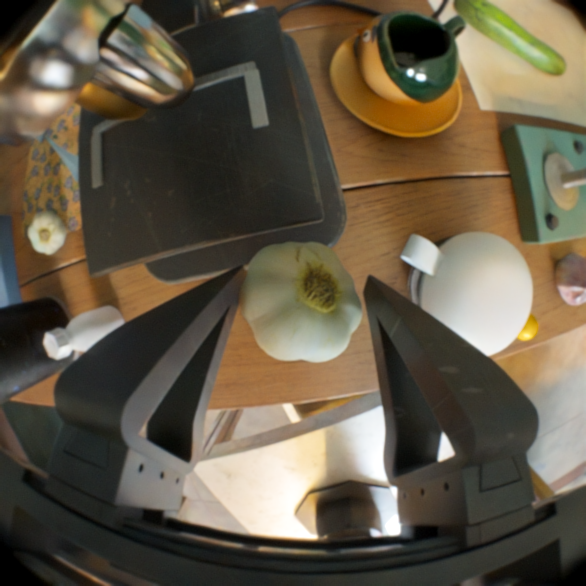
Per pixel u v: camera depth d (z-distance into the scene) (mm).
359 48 154
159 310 68
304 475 423
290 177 102
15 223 245
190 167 104
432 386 55
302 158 101
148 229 109
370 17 189
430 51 164
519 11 158
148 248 110
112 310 241
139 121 101
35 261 251
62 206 233
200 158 103
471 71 191
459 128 205
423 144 211
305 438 410
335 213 182
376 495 415
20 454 499
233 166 103
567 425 1185
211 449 470
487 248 148
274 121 99
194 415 73
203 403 79
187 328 63
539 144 172
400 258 228
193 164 103
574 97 176
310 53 201
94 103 54
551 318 226
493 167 208
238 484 436
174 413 72
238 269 100
